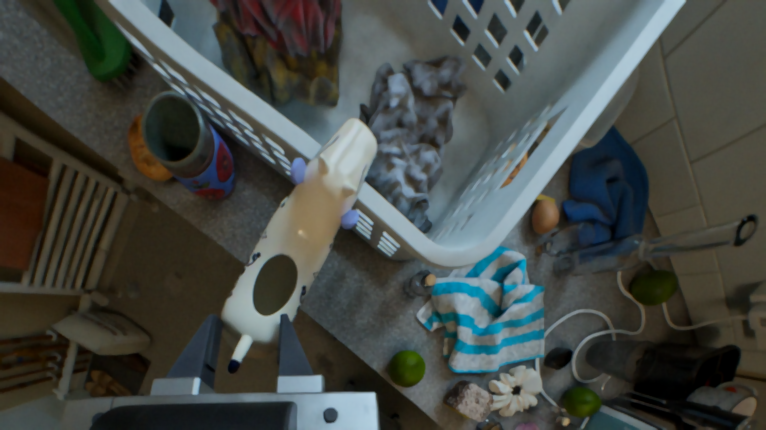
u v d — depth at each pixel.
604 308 0.464
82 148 0.640
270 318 0.134
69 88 0.268
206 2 0.238
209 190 0.300
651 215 0.387
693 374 0.403
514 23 0.215
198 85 0.155
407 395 0.520
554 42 0.210
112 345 0.979
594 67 0.181
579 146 0.303
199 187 0.289
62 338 1.032
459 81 0.266
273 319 0.135
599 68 0.173
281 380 0.116
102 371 1.249
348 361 1.355
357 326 0.454
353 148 0.094
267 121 0.164
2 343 0.753
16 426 0.932
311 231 0.117
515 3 0.262
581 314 0.467
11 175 0.495
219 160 0.272
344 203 0.103
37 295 0.809
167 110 0.227
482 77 0.276
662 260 0.424
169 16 0.249
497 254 0.391
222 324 0.136
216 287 1.147
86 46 0.229
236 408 0.080
